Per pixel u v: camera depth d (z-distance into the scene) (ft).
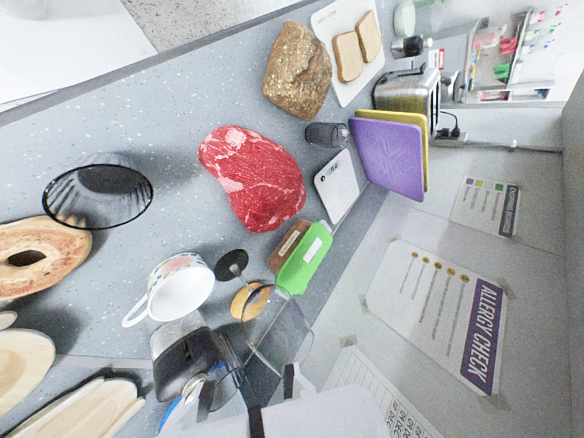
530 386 1.061
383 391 1.227
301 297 1.761
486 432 1.007
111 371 0.904
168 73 0.846
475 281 1.469
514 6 6.252
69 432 0.823
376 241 1.988
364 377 1.301
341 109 1.819
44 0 1.947
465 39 6.410
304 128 1.514
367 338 1.449
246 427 0.415
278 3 4.028
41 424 0.729
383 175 2.108
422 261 1.696
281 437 0.401
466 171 2.230
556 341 1.140
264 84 1.099
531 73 7.093
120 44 2.510
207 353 0.919
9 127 0.594
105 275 0.823
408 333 1.386
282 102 1.156
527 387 1.062
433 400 1.139
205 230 1.099
